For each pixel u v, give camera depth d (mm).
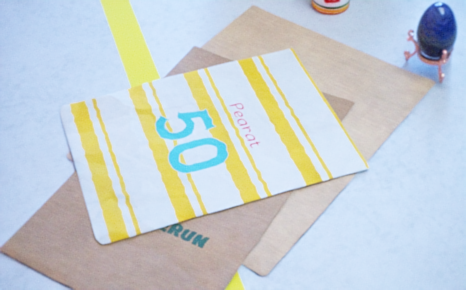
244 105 796
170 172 735
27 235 690
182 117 786
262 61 843
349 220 696
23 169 748
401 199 711
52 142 772
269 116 784
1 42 883
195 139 764
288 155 746
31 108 807
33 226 697
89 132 775
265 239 682
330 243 679
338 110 789
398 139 763
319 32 881
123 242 683
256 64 839
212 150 754
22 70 849
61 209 711
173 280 655
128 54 863
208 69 835
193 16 908
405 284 648
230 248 673
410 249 672
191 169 737
